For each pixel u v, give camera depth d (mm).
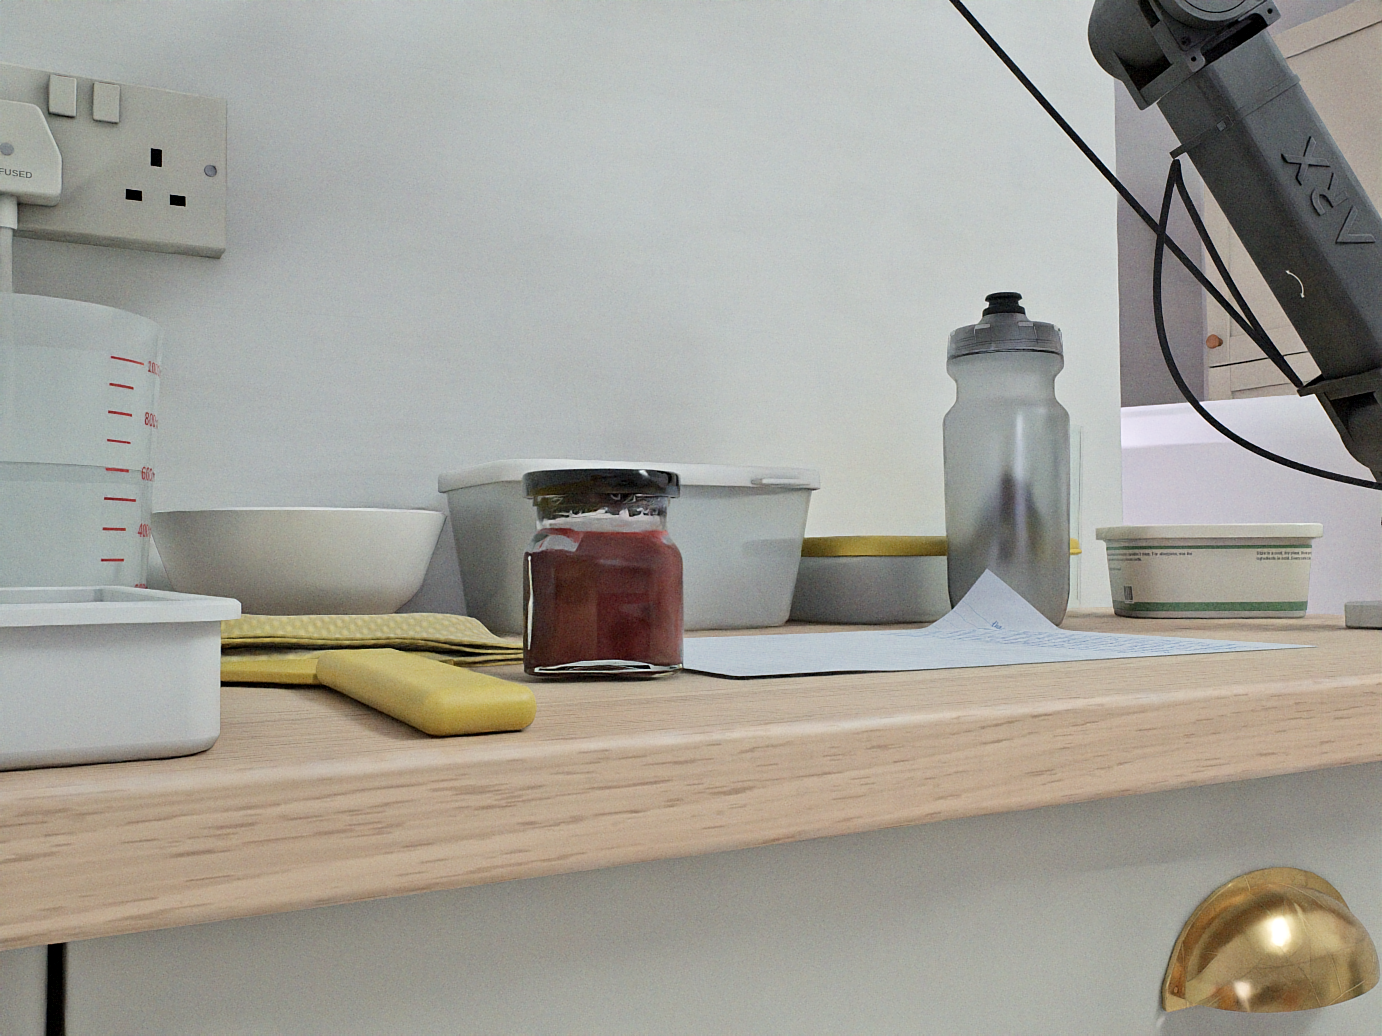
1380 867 468
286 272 744
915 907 360
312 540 587
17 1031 249
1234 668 448
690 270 880
